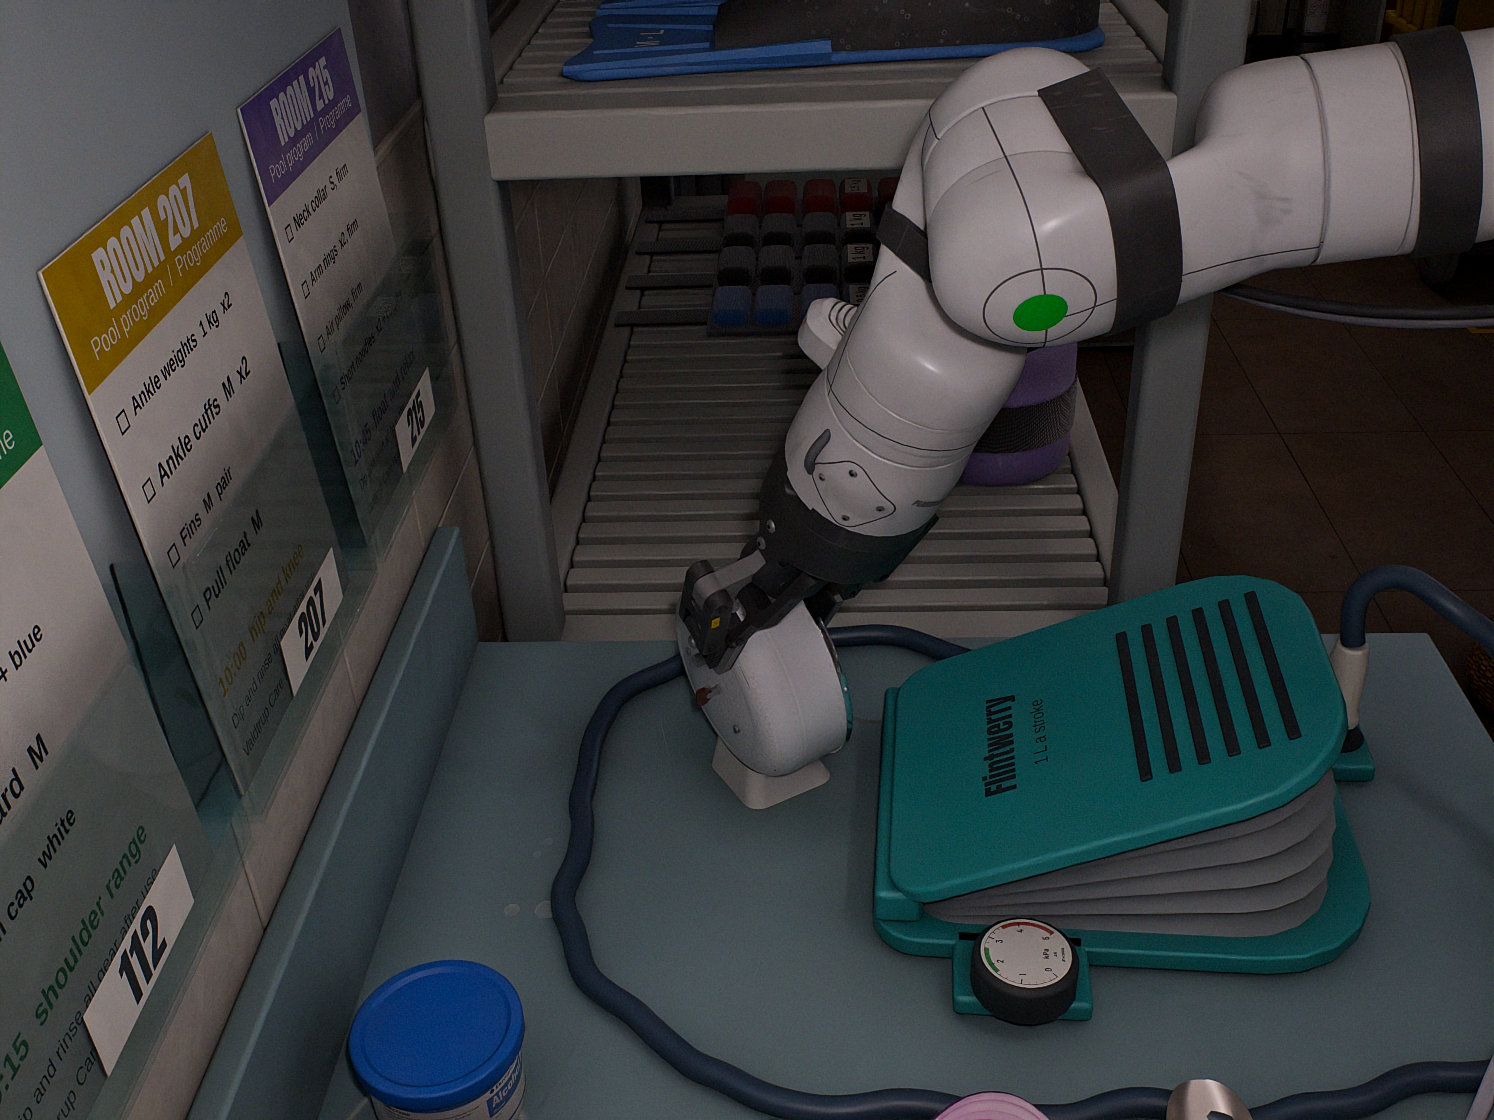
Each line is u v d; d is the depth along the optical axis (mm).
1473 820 793
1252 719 691
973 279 478
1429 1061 650
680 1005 710
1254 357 3380
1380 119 457
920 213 547
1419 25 3816
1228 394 3226
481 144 836
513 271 890
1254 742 681
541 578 992
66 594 442
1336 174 461
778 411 1317
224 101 583
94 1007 415
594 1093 669
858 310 575
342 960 698
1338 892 732
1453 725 861
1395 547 2672
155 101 522
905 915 724
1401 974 706
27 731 417
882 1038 688
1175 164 461
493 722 905
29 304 438
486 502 964
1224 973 712
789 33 884
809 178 3231
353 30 794
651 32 952
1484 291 3649
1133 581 972
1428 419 3087
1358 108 458
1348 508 2795
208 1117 560
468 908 771
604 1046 691
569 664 953
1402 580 768
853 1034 691
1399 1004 691
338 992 691
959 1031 690
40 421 443
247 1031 594
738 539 1144
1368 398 3180
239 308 580
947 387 549
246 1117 581
